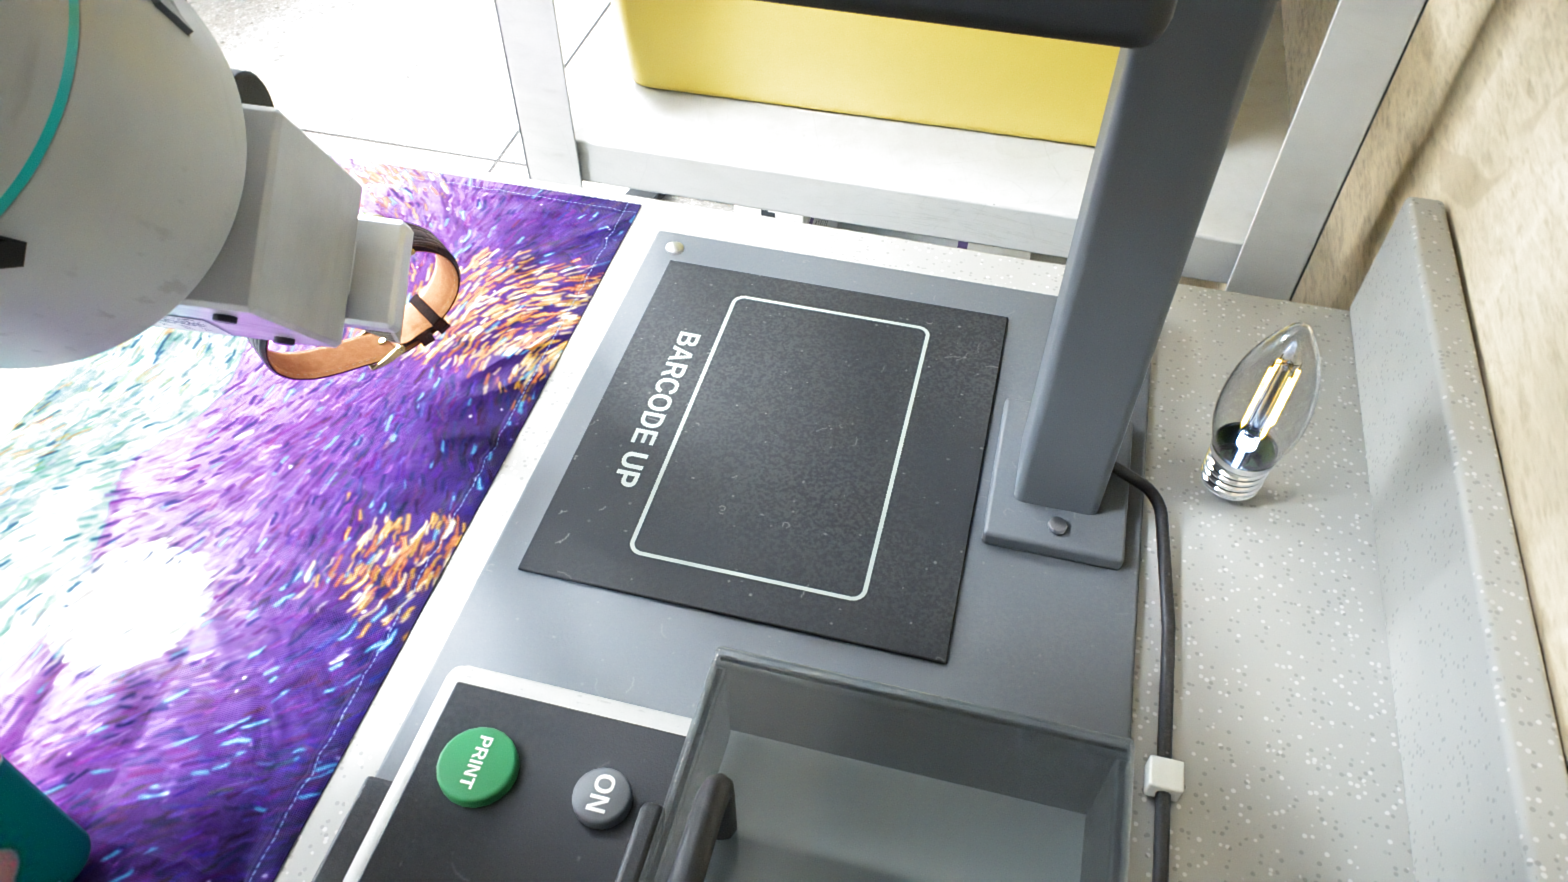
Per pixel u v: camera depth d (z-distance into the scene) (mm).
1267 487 492
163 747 410
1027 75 630
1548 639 362
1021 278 584
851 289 569
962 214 636
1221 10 302
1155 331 387
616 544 462
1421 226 501
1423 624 411
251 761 407
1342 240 666
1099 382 410
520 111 655
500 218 615
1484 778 347
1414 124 581
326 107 2306
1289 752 411
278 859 383
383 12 2562
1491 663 357
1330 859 385
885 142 664
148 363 541
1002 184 637
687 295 563
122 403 524
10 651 436
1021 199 628
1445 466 418
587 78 710
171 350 547
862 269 579
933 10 272
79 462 500
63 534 474
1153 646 440
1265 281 613
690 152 658
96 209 202
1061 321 395
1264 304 571
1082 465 444
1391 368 493
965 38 621
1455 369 442
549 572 453
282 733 414
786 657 430
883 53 641
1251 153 657
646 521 470
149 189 214
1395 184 592
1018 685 422
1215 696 426
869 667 427
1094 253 369
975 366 530
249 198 282
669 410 512
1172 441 510
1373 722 419
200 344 550
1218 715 420
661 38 668
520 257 593
